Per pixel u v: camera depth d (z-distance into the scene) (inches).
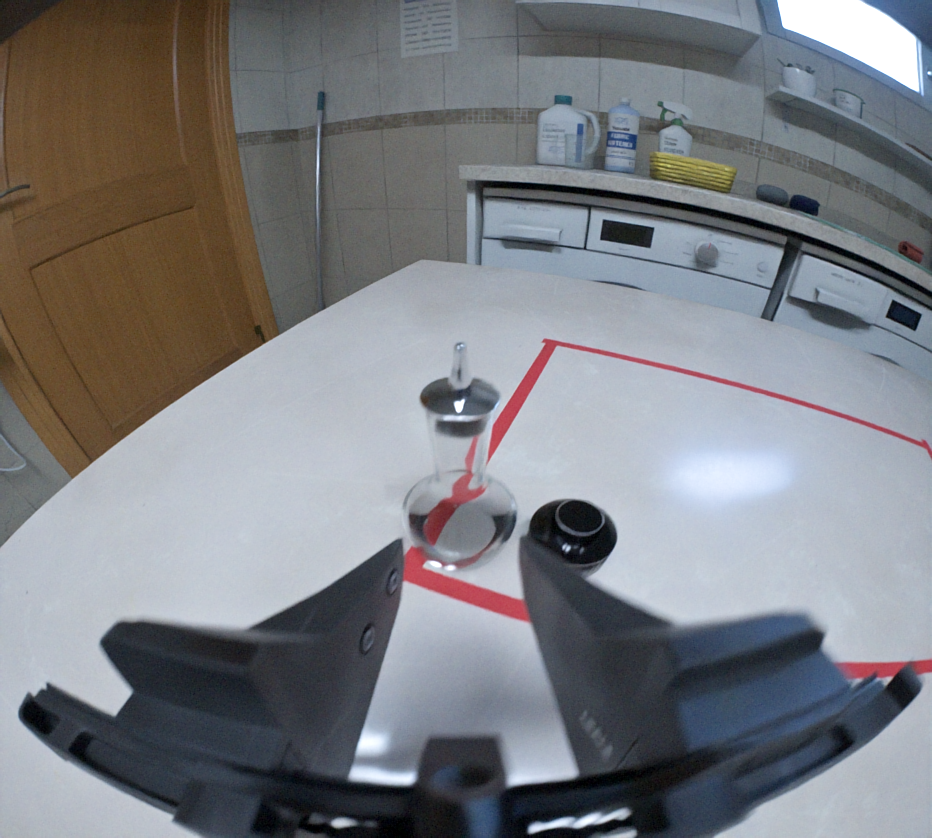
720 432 12.13
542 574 3.56
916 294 16.87
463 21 31.69
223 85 34.91
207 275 49.12
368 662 3.19
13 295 25.38
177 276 44.79
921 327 17.92
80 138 23.75
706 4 14.35
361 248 62.51
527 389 14.25
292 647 2.02
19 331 27.43
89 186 28.41
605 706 2.18
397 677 6.57
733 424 12.46
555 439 12.08
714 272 25.47
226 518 9.68
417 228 56.38
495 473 11.00
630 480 10.60
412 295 22.16
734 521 9.16
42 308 29.23
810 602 6.83
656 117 33.44
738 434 12.01
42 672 5.12
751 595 7.35
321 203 59.12
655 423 12.60
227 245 49.86
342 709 2.56
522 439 12.11
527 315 19.65
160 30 21.19
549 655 3.33
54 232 27.08
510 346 16.93
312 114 48.00
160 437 12.39
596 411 13.17
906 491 8.96
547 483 10.64
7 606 6.25
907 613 5.45
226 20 27.05
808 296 22.26
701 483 10.35
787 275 23.38
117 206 32.77
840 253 20.05
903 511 8.31
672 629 2.03
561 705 2.95
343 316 20.00
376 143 48.76
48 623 6.31
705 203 21.10
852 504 9.02
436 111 42.69
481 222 31.53
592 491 10.34
